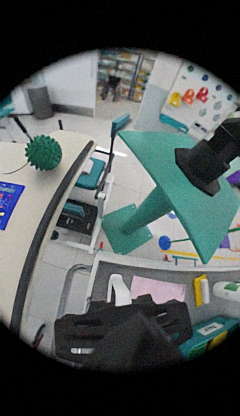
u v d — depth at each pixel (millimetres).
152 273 279
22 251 115
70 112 1931
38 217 140
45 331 578
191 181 245
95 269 239
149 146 267
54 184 168
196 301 261
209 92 1082
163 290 264
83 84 1358
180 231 1378
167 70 1006
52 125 1668
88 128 1839
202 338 158
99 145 1675
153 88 1351
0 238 110
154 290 259
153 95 1473
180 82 1113
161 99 1509
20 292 86
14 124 1476
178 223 1422
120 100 3237
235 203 296
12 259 106
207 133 1769
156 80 1206
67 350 53
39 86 1131
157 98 1509
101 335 76
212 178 240
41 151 125
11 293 88
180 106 1507
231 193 315
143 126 2146
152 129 2168
